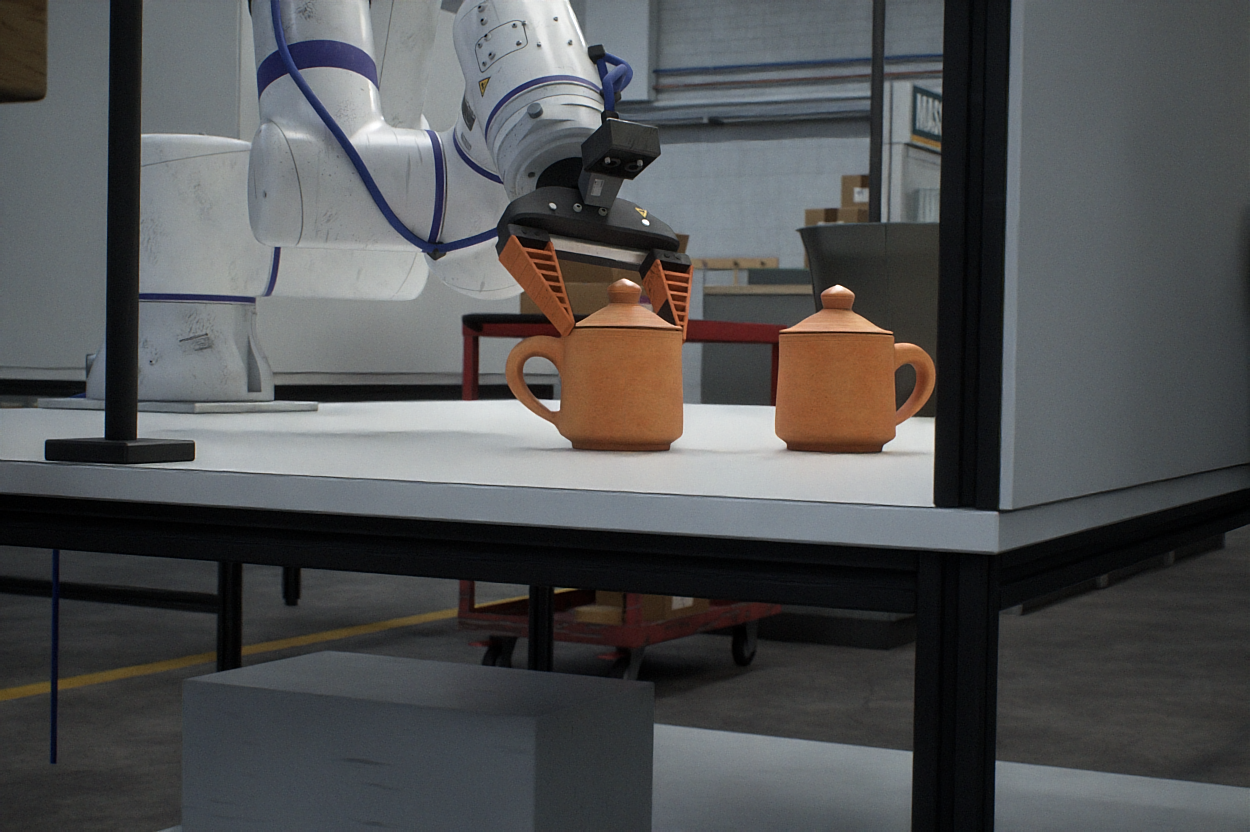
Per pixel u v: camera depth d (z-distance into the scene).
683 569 0.965
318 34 1.629
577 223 1.453
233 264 2.160
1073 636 5.877
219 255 2.147
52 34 4.830
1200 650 5.630
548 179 1.492
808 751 2.867
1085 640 5.794
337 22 1.641
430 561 1.021
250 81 4.595
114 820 3.345
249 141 4.598
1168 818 2.480
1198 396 1.223
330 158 1.577
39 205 4.857
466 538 1.011
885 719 4.437
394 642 5.496
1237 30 1.301
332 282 2.215
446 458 1.244
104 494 1.103
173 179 2.126
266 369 2.196
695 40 15.444
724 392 5.741
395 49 2.072
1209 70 1.225
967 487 0.891
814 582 0.929
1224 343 1.291
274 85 1.620
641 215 1.493
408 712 1.873
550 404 2.829
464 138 1.598
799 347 1.433
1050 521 0.954
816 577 0.934
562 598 5.179
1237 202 1.318
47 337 4.850
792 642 5.641
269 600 6.387
